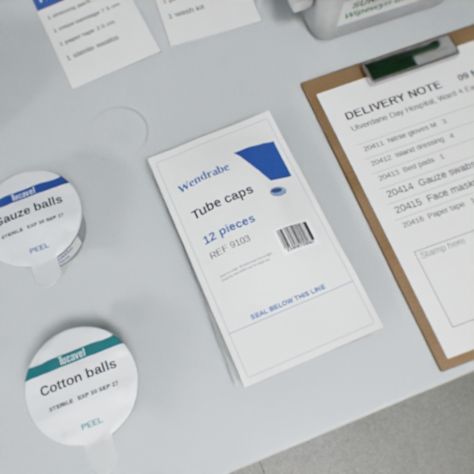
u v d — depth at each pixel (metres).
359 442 1.280
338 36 0.571
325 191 0.523
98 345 0.441
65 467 0.457
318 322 0.456
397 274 0.488
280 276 0.464
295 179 0.499
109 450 0.413
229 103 0.561
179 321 0.491
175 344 0.484
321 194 0.522
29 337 0.495
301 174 0.500
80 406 0.425
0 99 0.581
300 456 1.278
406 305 0.482
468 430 1.273
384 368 0.466
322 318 0.456
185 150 0.516
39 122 0.568
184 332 0.487
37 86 0.583
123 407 0.424
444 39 0.553
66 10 0.611
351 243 0.504
